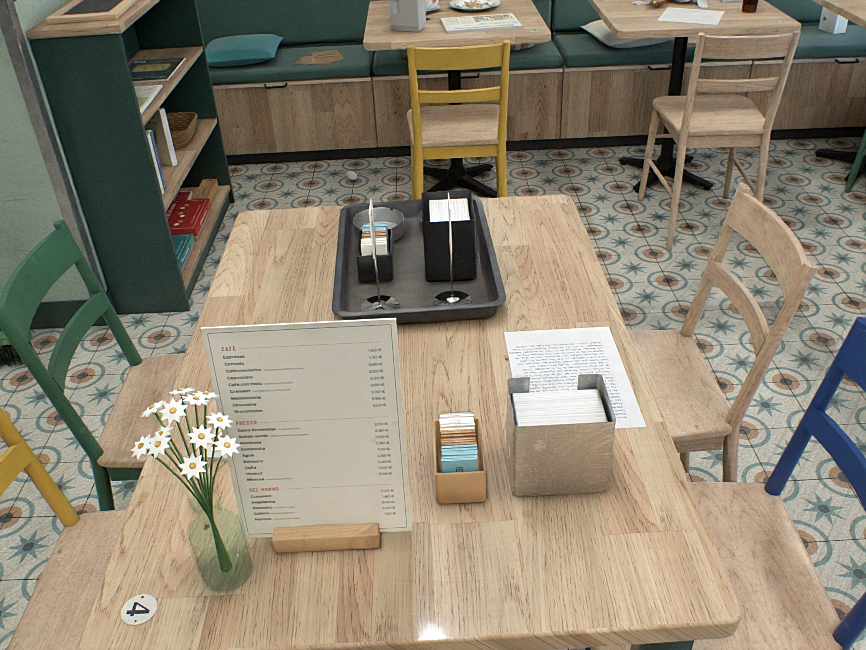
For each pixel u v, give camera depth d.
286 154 3.867
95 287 1.667
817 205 3.290
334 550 0.964
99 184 2.516
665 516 0.986
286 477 0.933
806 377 2.362
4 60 2.224
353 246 1.596
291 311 1.410
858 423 2.188
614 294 2.785
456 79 3.283
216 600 0.909
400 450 0.918
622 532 0.969
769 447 2.125
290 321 1.383
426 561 0.945
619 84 3.671
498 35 2.885
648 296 2.765
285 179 3.721
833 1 3.162
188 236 2.973
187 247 2.915
